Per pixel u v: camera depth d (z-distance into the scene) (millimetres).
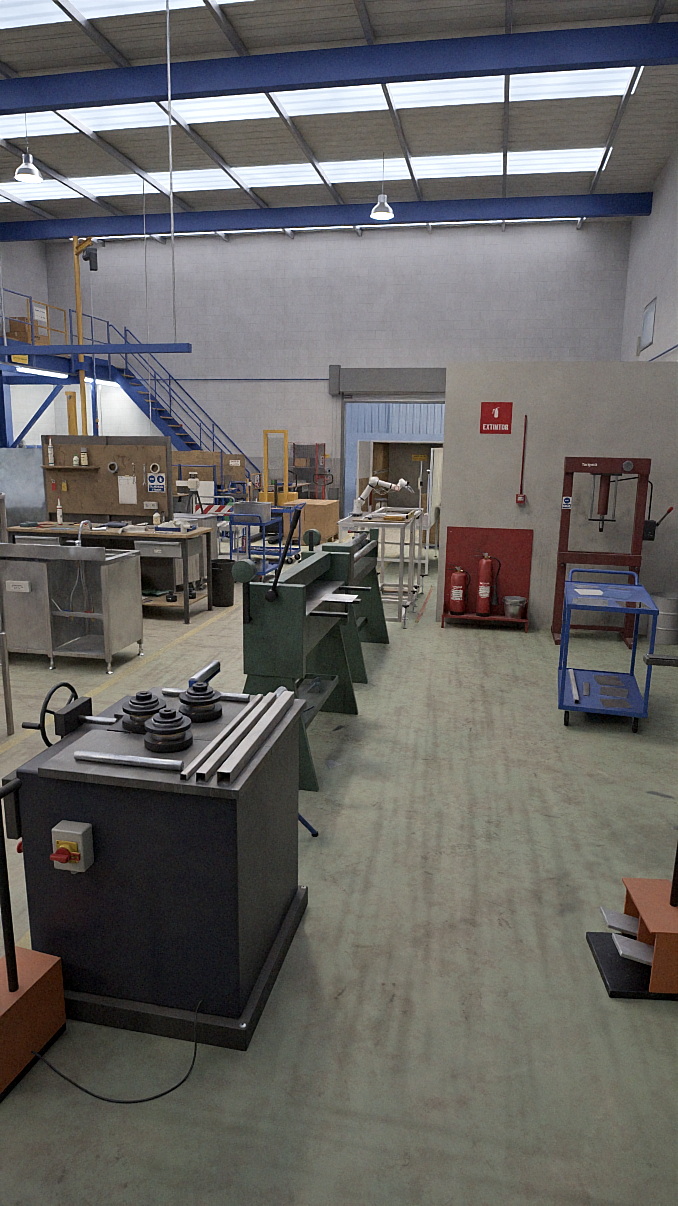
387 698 5477
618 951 2529
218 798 2137
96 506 8308
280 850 2653
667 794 4014
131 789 2189
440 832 3588
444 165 13027
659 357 12487
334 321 17700
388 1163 1914
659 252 12921
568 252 16405
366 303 17473
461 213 14498
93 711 5113
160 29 8825
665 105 10559
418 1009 2452
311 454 18457
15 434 18037
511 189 14243
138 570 6305
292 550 11844
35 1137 1965
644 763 4408
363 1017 2414
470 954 2724
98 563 6411
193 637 7092
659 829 3642
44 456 8326
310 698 4620
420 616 8095
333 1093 2124
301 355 18015
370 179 13793
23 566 5938
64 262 18705
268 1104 2084
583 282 16469
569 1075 2195
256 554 11495
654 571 7337
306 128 11623
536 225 16421
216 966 2258
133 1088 2127
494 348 17118
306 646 3983
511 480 7432
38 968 2232
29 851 2309
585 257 16358
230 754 2321
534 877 3221
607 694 5166
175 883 2225
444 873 3243
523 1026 2384
